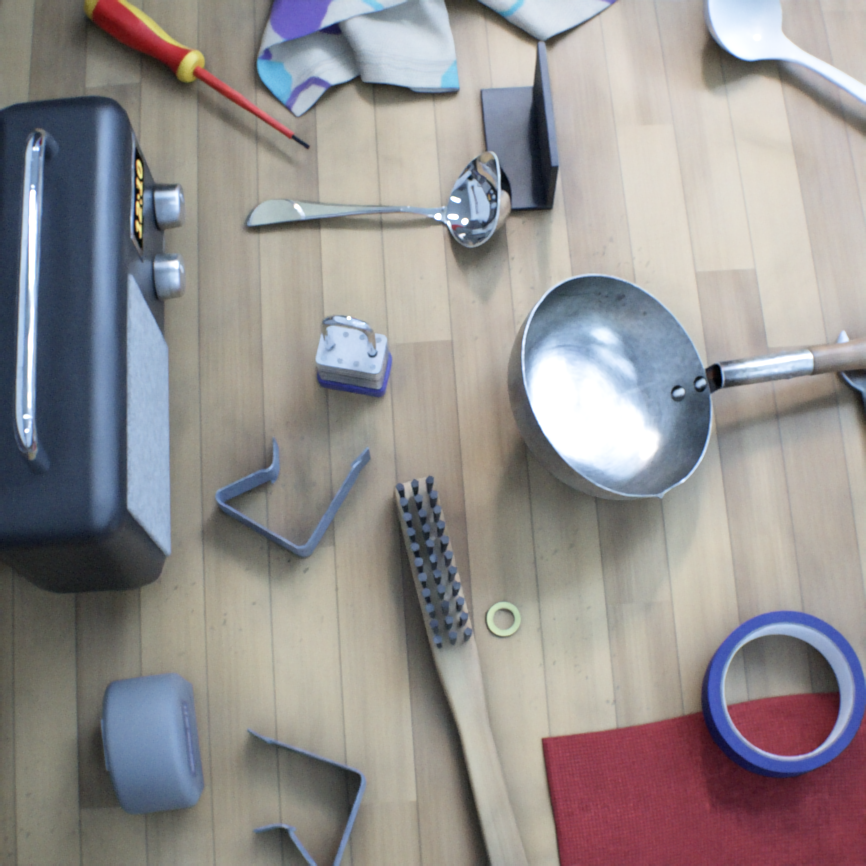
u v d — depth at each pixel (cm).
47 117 77.6
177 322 90.5
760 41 95.9
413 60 94.6
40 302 74.2
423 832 81.1
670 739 82.3
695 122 94.4
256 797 81.7
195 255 91.8
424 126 94.4
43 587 81.4
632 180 93.1
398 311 90.5
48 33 97.1
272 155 93.9
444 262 91.5
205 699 83.5
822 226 92.1
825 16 96.9
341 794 81.8
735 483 87.0
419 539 84.6
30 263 71.2
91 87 95.7
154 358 82.0
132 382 75.1
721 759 82.0
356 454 87.8
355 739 82.7
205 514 86.8
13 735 82.8
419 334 90.1
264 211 92.1
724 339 89.8
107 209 76.2
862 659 83.7
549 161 87.7
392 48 94.3
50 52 96.6
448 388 89.0
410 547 84.4
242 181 93.4
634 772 81.8
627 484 85.2
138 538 76.0
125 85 95.7
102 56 96.4
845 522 86.2
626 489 84.7
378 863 80.6
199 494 87.1
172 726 75.7
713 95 95.0
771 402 88.5
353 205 91.8
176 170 93.7
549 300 84.7
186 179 93.5
